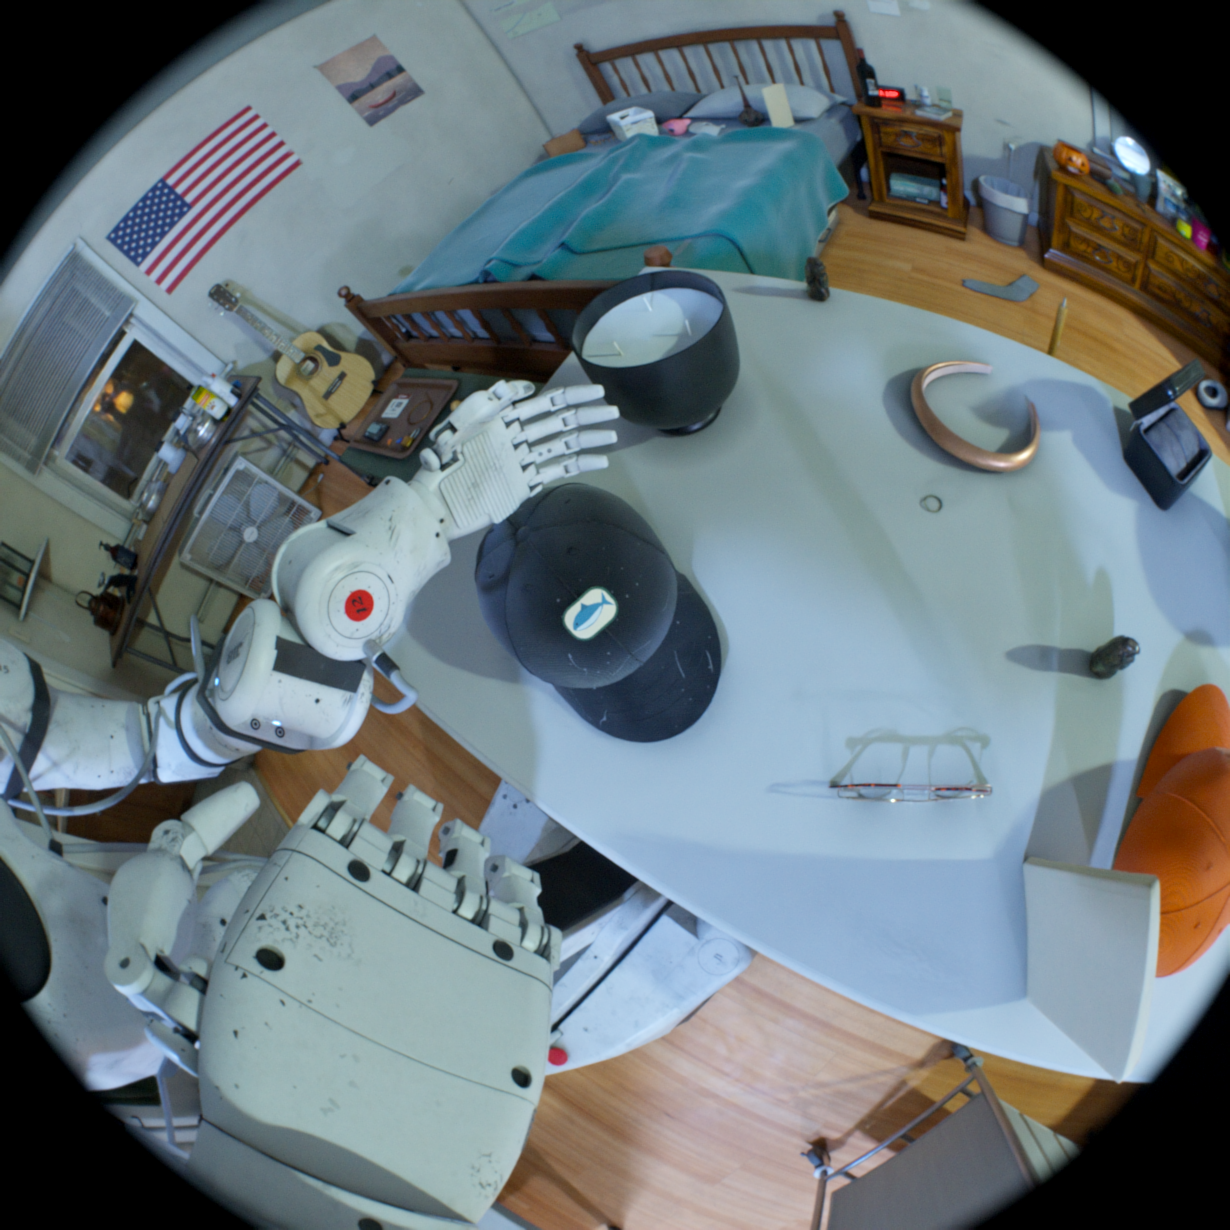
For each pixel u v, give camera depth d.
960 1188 0.225
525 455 0.405
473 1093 0.065
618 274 1.107
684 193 1.166
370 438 1.522
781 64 1.247
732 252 1.074
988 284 1.274
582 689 0.472
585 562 0.402
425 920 0.101
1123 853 0.236
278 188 1.382
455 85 1.631
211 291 1.381
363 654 0.304
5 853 0.094
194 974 0.057
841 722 0.405
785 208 1.146
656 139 1.413
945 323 0.492
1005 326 1.210
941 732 0.367
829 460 0.491
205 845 0.103
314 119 1.245
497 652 0.556
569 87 1.846
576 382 0.669
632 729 0.447
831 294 0.571
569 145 1.678
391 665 0.297
